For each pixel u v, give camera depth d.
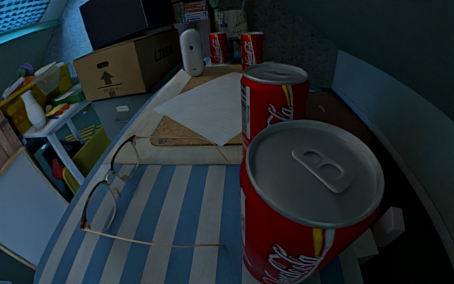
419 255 0.639
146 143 0.281
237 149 0.257
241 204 0.080
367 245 0.582
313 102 0.975
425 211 0.848
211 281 0.127
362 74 1.728
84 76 0.799
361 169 0.067
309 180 0.066
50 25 1.681
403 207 0.929
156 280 0.126
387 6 0.467
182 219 0.177
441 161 0.759
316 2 1.080
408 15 0.397
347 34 1.279
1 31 0.860
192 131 0.291
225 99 0.377
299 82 0.139
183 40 0.442
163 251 0.149
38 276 0.102
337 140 0.083
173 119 0.326
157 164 0.243
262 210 0.061
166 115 0.341
